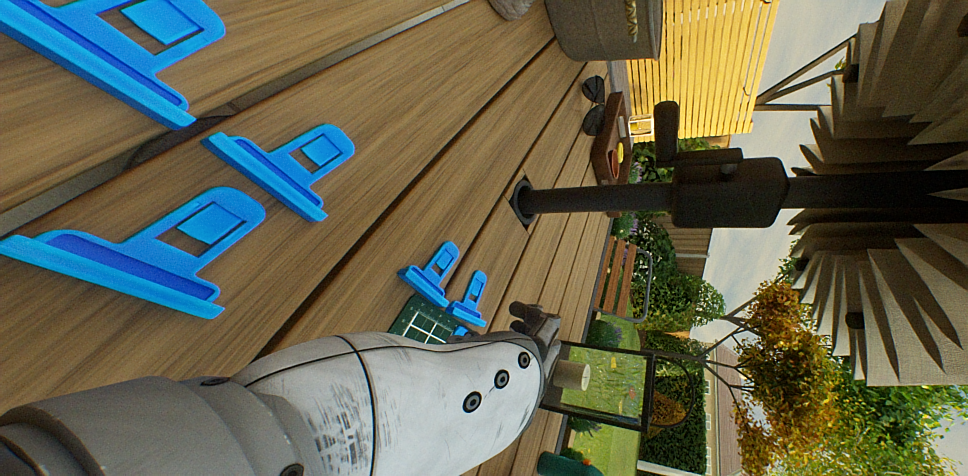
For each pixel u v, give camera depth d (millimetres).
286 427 54
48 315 86
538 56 416
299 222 153
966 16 159
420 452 81
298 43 147
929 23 196
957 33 165
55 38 80
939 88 180
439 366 90
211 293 121
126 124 98
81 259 86
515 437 129
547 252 482
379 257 201
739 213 298
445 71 248
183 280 113
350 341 75
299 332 155
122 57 94
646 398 417
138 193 102
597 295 1108
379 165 197
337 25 164
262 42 133
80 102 89
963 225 186
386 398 72
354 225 183
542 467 468
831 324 332
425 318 241
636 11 388
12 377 80
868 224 336
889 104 224
